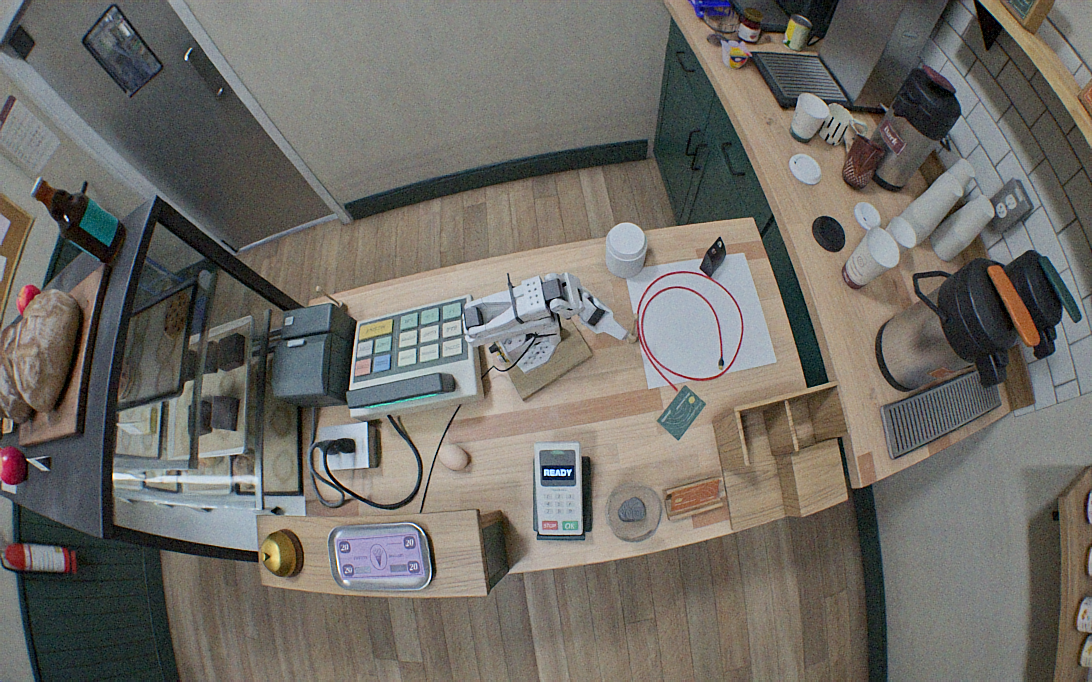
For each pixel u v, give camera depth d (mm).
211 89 1070
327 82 1269
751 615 1331
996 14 330
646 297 800
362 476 727
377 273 1943
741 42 974
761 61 984
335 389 709
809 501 580
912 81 606
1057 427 473
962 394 656
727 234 834
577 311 617
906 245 734
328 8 993
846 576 1325
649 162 2032
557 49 1382
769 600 1342
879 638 1125
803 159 879
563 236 1921
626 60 1464
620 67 1496
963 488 811
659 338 771
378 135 1597
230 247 2044
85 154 920
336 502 704
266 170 1630
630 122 1799
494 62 1393
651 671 1296
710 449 700
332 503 703
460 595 512
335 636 1390
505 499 700
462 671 1338
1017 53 401
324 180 1749
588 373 762
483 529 564
